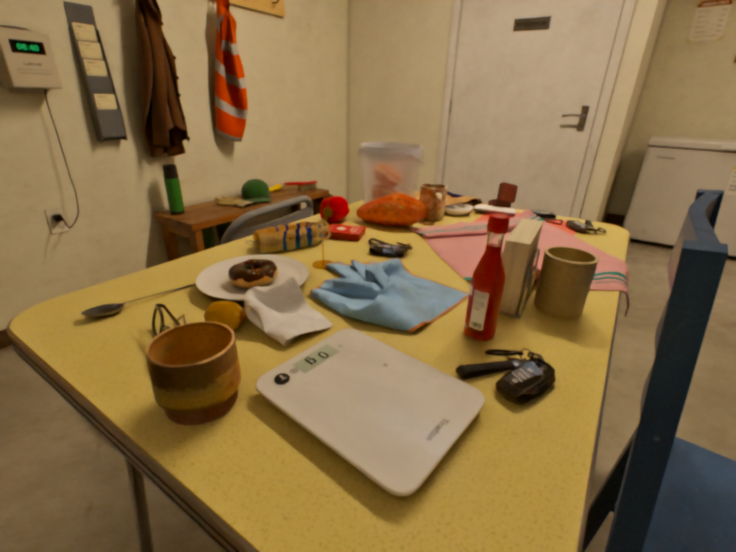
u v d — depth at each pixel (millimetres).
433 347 548
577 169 2527
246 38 2374
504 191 1200
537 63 2459
